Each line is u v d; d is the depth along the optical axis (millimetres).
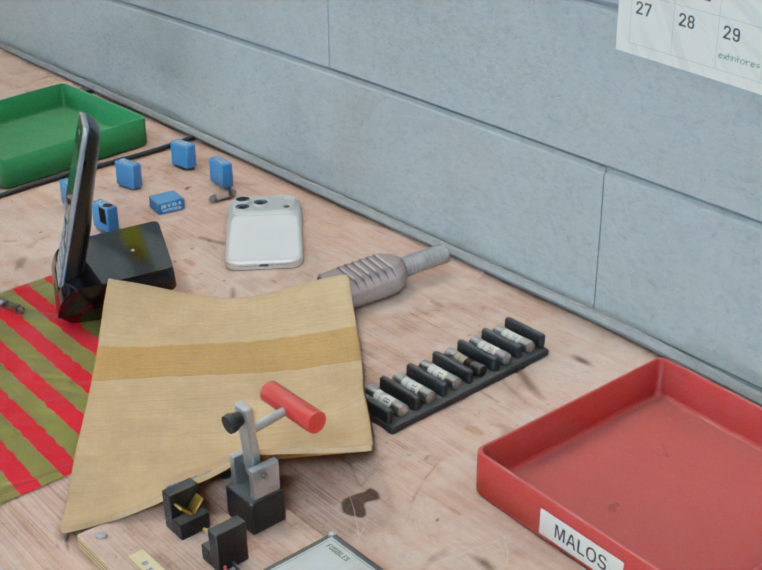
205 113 1392
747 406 828
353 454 838
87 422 864
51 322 1006
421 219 1151
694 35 846
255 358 947
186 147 1298
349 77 1171
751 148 841
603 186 964
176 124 1418
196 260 1114
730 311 901
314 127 1237
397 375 903
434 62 1069
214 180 1269
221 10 1301
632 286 972
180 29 1379
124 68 1510
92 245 1044
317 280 1013
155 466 817
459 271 1090
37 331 991
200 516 738
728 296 899
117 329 966
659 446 835
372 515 777
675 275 933
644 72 894
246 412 710
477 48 1023
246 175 1299
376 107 1151
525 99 999
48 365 943
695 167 885
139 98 1503
